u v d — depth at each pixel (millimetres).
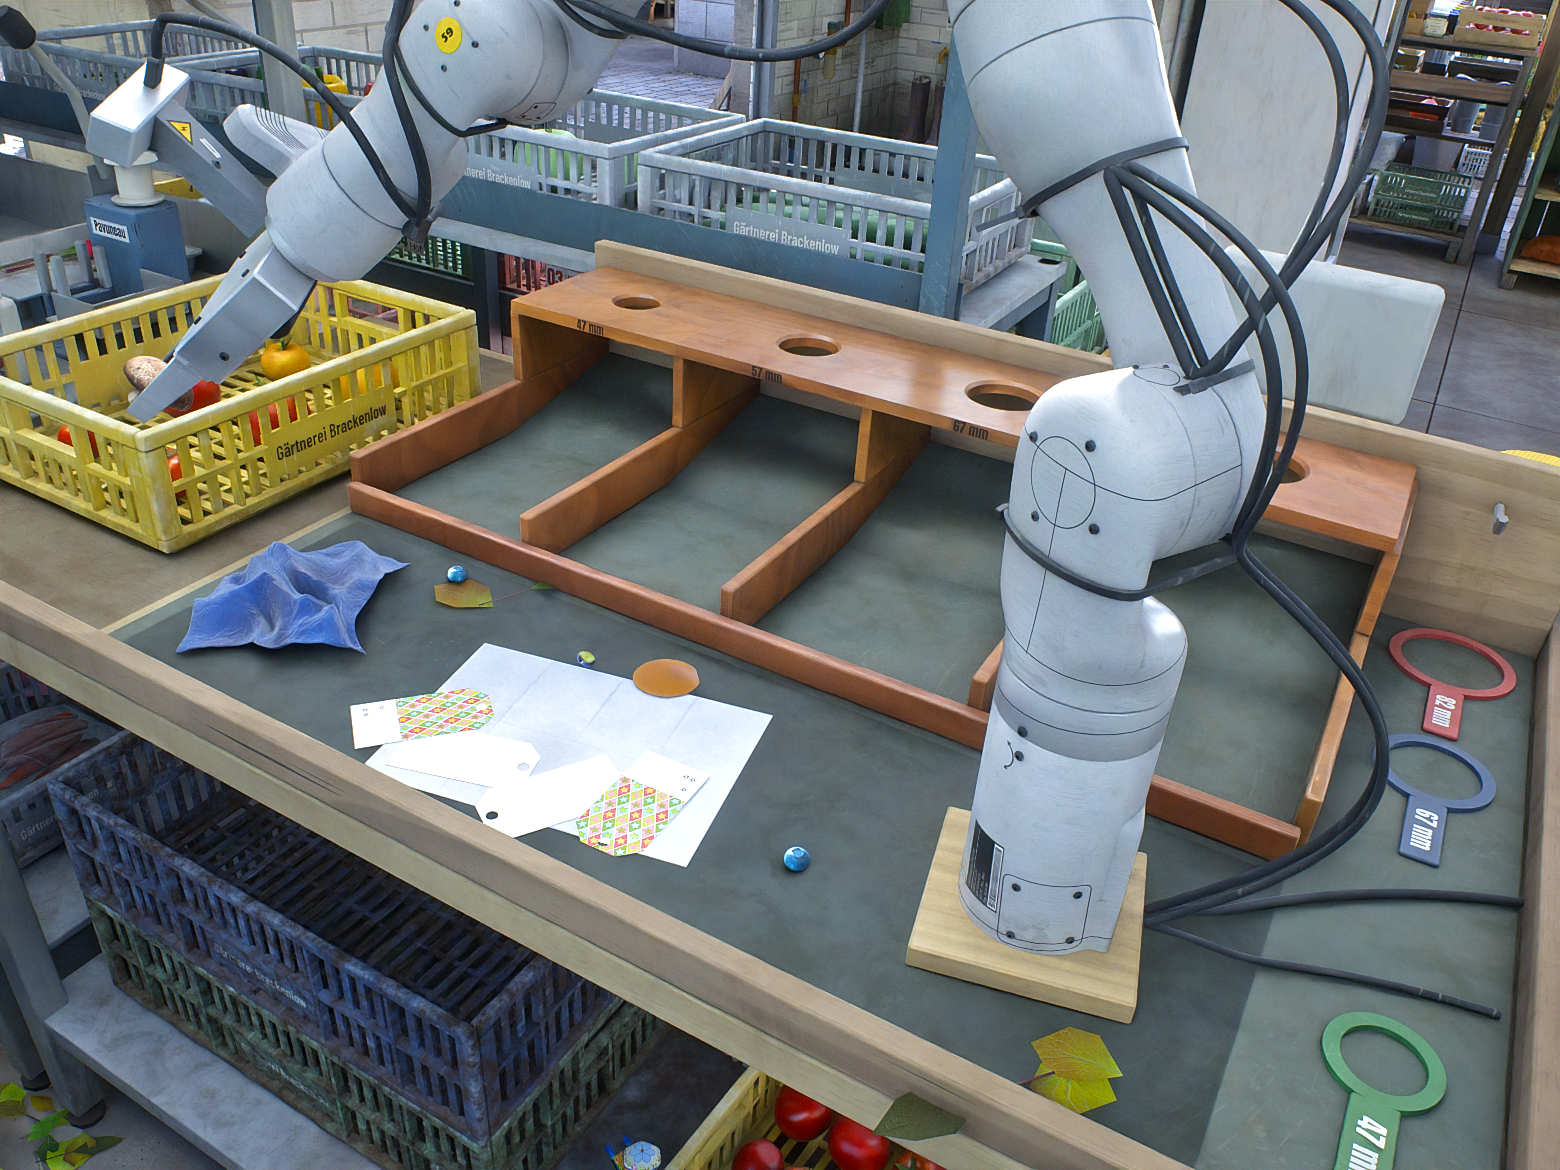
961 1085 603
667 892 739
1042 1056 650
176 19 676
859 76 6349
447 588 1015
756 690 921
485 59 644
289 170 728
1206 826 804
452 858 746
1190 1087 640
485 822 779
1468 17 5198
